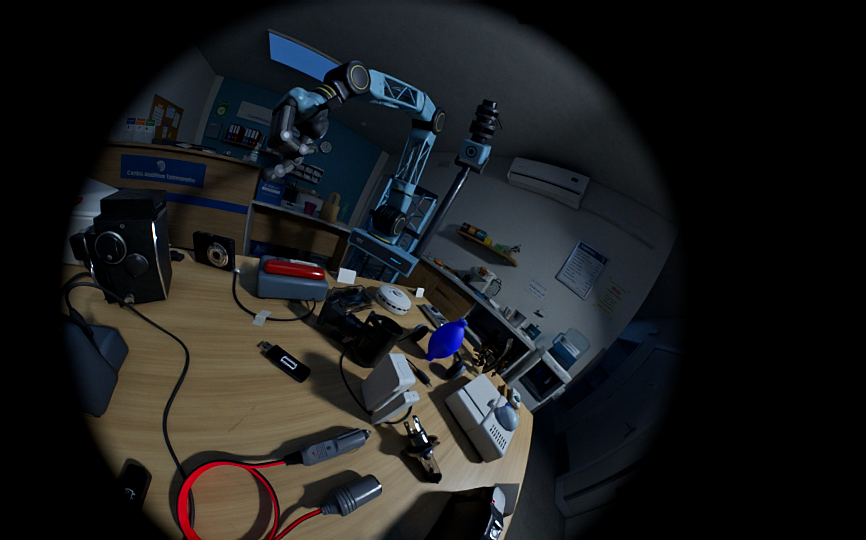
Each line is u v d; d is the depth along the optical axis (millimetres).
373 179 3461
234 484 58
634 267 413
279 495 69
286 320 230
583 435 813
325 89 167
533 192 1111
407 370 156
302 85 1217
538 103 429
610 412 650
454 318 1378
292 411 138
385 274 2940
